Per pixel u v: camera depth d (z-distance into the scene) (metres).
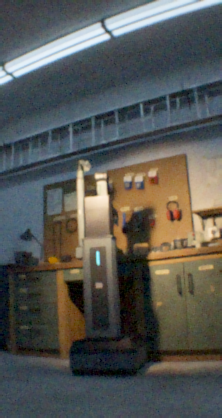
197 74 3.970
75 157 4.536
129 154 4.186
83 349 2.563
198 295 2.915
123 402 1.771
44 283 3.641
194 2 3.053
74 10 3.231
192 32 3.596
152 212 3.863
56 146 4.714
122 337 2.634
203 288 2.907
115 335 2.574
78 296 3.850
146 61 4.093
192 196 3.748
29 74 4.208
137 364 2.515
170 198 3.798
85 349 2.560
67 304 3.539
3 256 4.797
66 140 4.656
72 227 4.296
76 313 3.767
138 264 3.212
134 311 3.746
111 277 2.673
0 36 3.492
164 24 3.476
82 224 2.959
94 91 4.601
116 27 3.387
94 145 4.222
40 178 4.738
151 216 3.860
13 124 5.185
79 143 4.440
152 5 3.138
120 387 2.126
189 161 3.833
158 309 3.048
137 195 3.982
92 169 4.384
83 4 3.160
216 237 3.501
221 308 2.806
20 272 3.837
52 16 3.288
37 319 3.602
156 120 4.106
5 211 4.927
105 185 2.998
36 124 4.963
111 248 2.723
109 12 3.286
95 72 4.268
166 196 3.823
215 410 1.492
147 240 3.831
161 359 2.987
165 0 3.083
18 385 2.211
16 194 4.887
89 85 4.536
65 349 3.389
